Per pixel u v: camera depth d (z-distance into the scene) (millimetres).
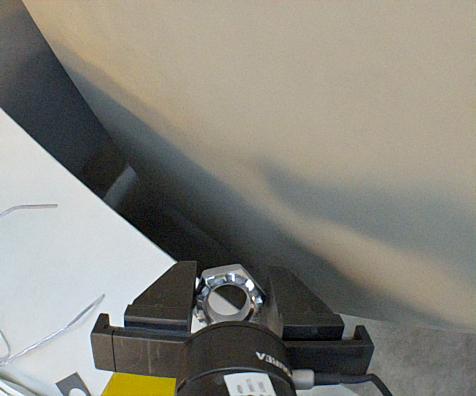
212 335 185
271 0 165
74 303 391
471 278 255
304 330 210
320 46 172
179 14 228
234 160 416
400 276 365
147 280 399
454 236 228
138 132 636
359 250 387
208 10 205
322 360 204
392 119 181
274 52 201
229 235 958
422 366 1239
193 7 211
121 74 419
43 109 723
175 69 310
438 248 258
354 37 151
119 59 379
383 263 369
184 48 266
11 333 379
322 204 350
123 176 1344
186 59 280
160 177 912
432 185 202
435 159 182
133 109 523
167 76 335
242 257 1191
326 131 237
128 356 200
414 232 266
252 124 305
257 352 172
